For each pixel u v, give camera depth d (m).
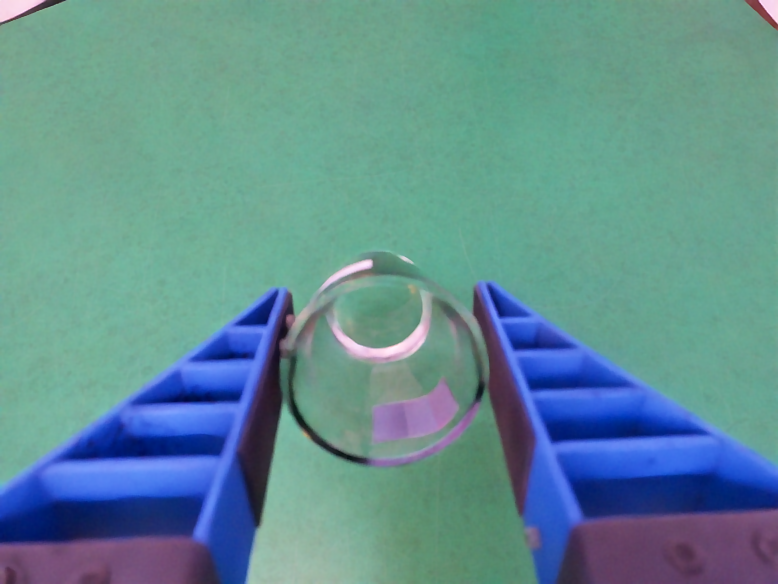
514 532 0.288
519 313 0.129
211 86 0.401
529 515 0.096
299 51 0.415
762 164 0.381
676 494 0.093
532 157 0.380
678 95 0.404
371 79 0.405
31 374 0.317
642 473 0.090
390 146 0.382
